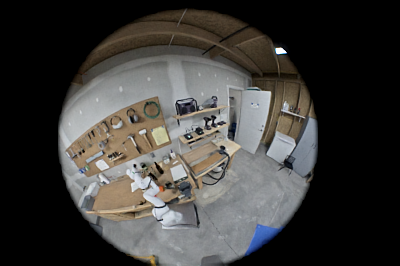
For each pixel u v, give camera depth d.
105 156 0.713
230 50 0.483
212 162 1.092
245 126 1.868
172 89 0.861
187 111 0.884
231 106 2.917
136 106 0.733
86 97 0.294
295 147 0.671
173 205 0.705
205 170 1.011
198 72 0.873
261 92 1.025
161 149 1.185
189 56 0.688
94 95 0.367
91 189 0.497
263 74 1.063
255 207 0.694
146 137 0.964
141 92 0.703
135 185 0.779
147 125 0.904
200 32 0.274
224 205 0.994
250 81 1.487
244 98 1.520
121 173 0.976
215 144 1.512
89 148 0.512
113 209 0.418
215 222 0.751
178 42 0.471
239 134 2.183
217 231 0.590
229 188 1.279
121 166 0.937
